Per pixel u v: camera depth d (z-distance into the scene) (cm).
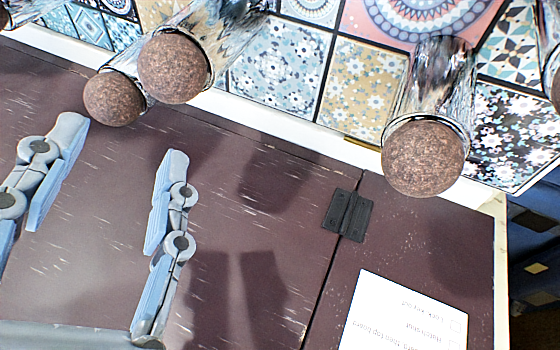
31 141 14.3
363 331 24.9
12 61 40.6
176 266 14.9
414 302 26.5
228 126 37.3
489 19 20.9
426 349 24.5
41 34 41.1
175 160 18.5
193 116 37.8
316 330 24.8
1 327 9.1
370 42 25.2
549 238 77.2
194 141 35.1
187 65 19.5
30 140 14.3
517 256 86.0
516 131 25.5
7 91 37.4
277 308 25.5
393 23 23.4
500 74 23.0
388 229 30.6
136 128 35.6
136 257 27.0
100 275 25.9
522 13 20.0
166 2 29.9
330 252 28.7
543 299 78.9
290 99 32.5
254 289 26.2
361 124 31.1
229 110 37.3
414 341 24.7
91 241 27.5
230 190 31.7
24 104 36.4
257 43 29.2
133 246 27.5
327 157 35.7
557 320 101.0
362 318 25.5
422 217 31.8
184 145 34.7
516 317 112.8
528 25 20.3
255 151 35.0
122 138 34.6
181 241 15.2
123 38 35.7
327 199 32.0
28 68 40.1
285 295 26.1
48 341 9.3
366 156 33.9
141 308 13.2
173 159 18.5
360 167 35.4
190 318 24.5
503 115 25.0
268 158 34.5
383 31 24.1
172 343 23.4
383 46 25.0
